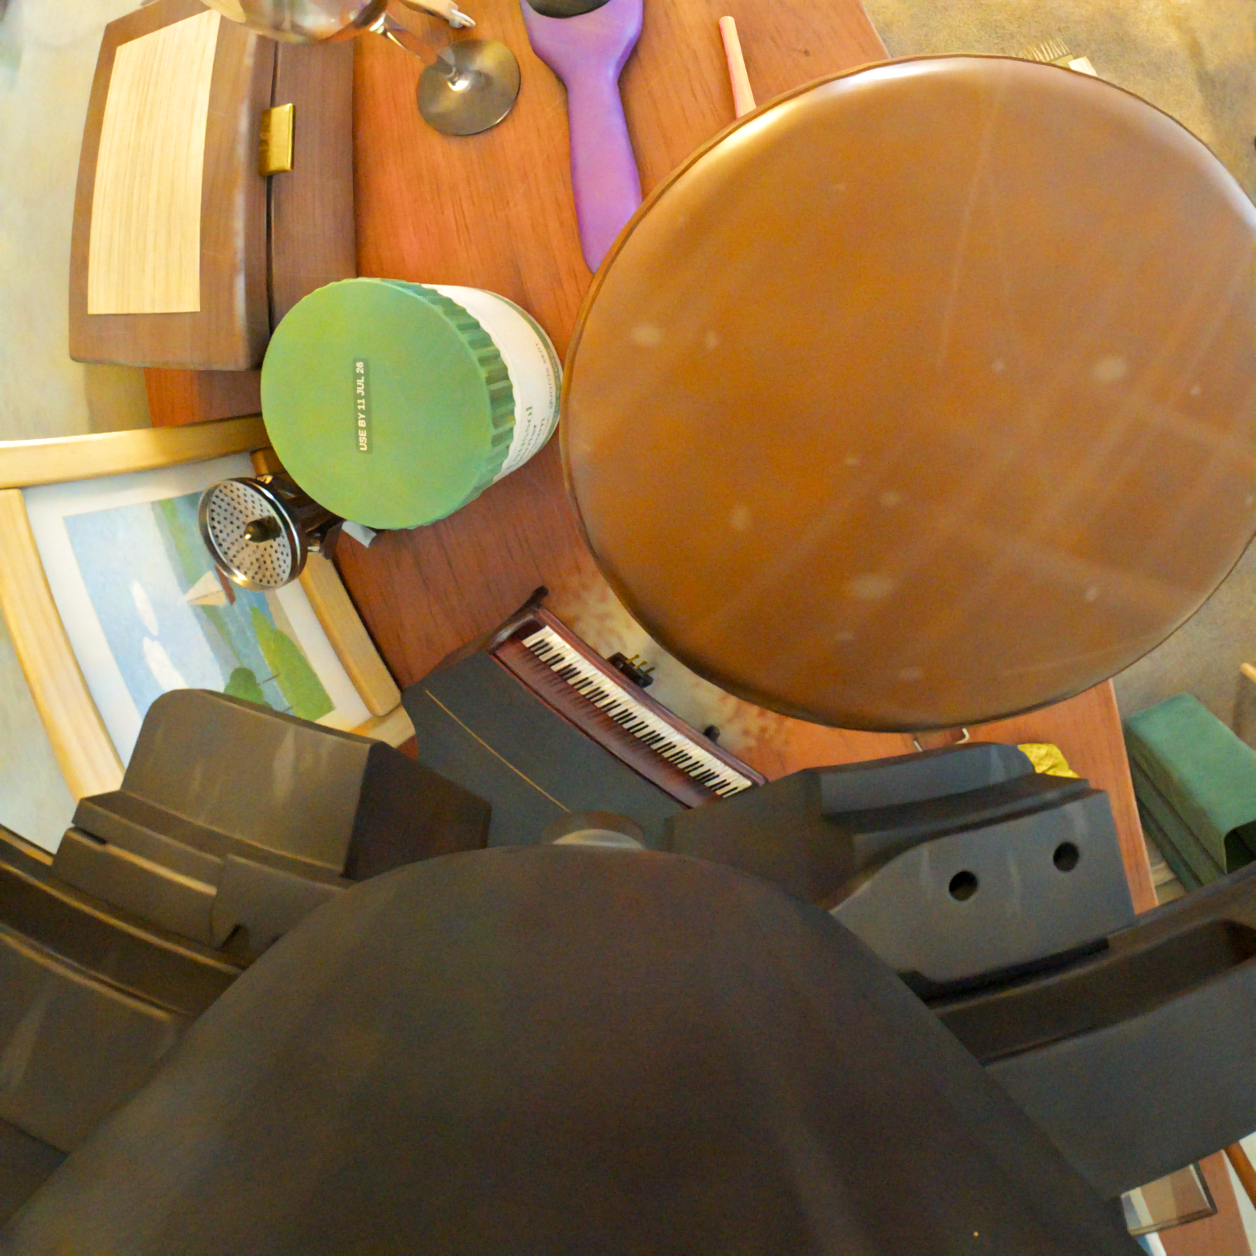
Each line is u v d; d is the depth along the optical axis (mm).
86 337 197
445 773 105
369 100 313
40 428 202
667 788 101
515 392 188
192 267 199
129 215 216
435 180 286
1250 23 971
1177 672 490
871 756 134
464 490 156
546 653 141
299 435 172
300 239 235
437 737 113
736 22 287
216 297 192
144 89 243
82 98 327
